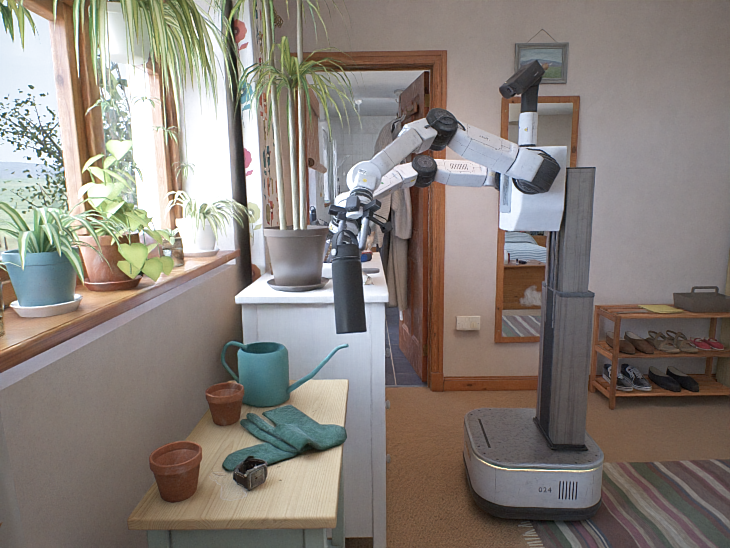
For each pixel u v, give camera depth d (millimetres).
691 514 1912
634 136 2895
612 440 2494
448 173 2032
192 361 1437
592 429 2612
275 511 808
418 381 3313
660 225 2979
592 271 3027
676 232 2985
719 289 3041
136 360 1091
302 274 1533
